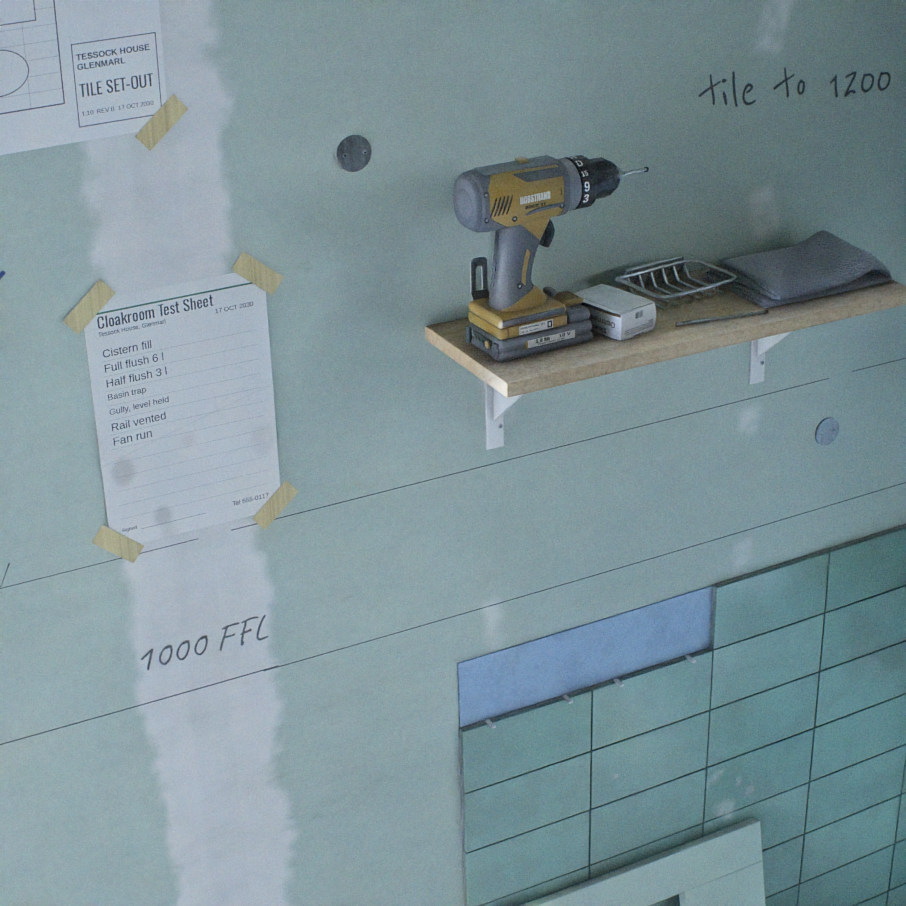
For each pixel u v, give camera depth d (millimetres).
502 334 1894
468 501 2145
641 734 2428
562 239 2064
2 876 2030
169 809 2108
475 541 2173
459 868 2376
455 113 1932
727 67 2081
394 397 2037
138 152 1776
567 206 1885
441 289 2011
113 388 1862
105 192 1775
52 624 1936
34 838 2032
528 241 1886
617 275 2121
